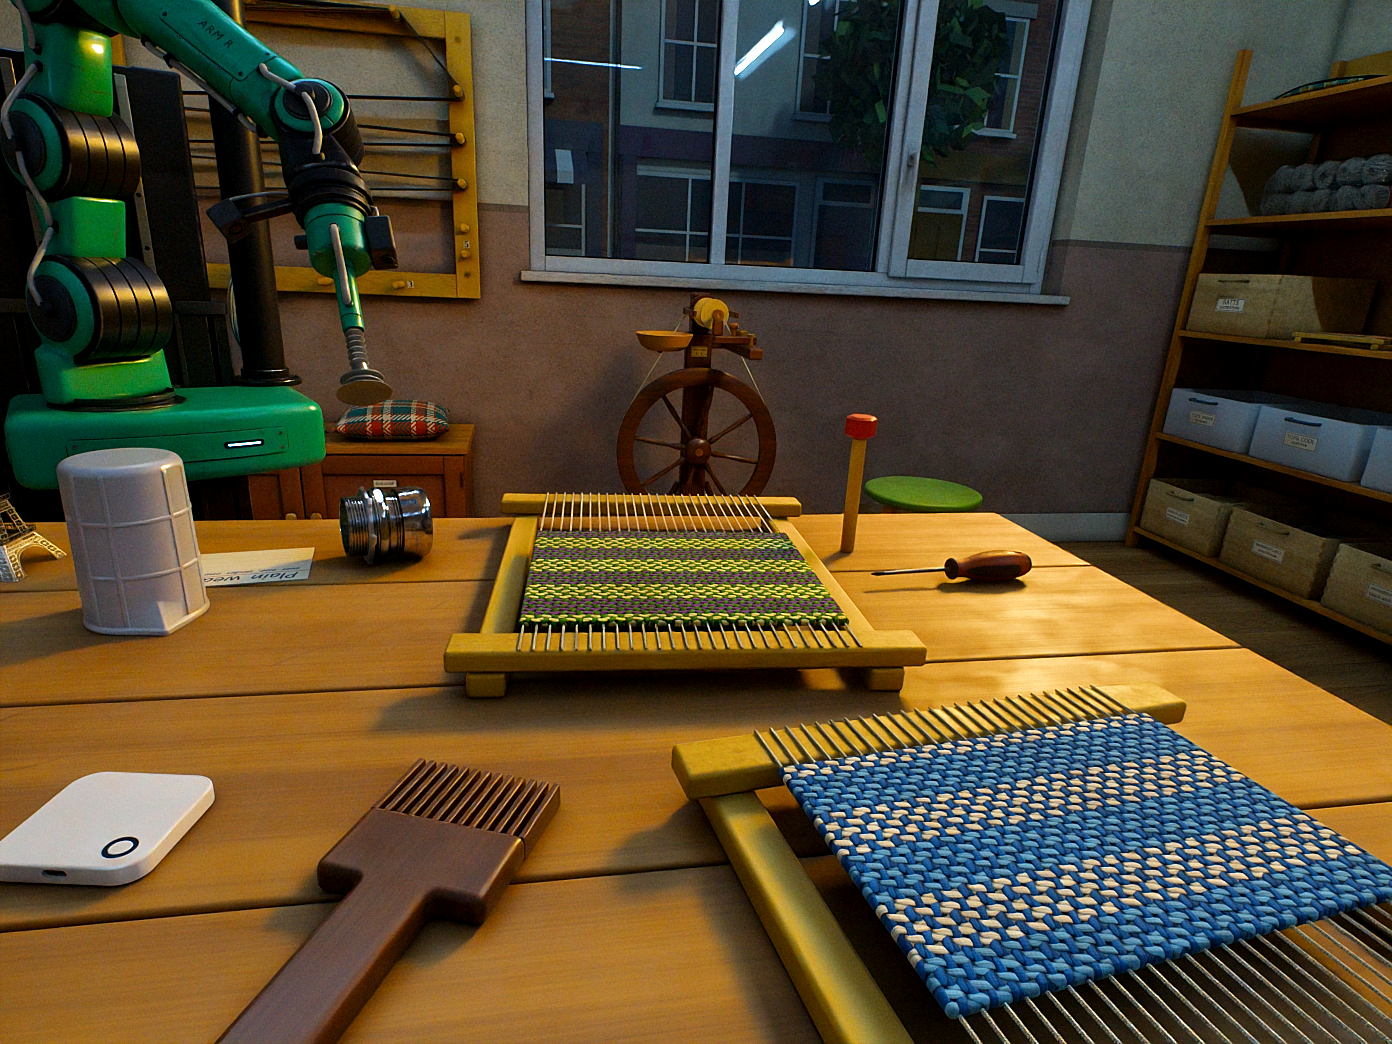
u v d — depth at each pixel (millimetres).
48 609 551
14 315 946
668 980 287
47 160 808
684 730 444
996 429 3105
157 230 1003
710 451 2508
